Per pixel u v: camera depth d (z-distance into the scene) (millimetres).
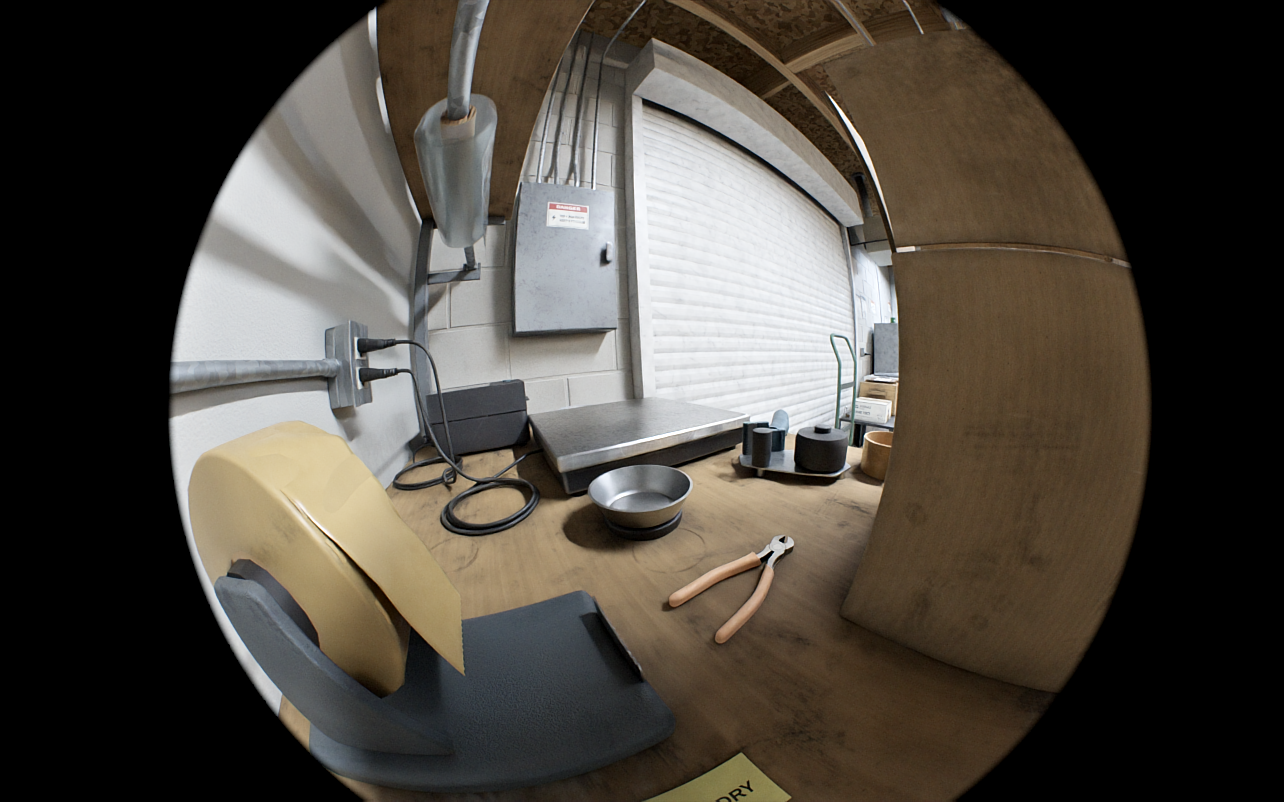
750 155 1344
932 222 62
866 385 1824
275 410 78
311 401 140
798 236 1648
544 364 918
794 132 1171
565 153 787
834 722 55
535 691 70
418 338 517
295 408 110
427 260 489
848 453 393
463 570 174
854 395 1525
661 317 1101
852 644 98
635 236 943
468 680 65
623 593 171
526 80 177
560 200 747
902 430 96
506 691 66
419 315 508
